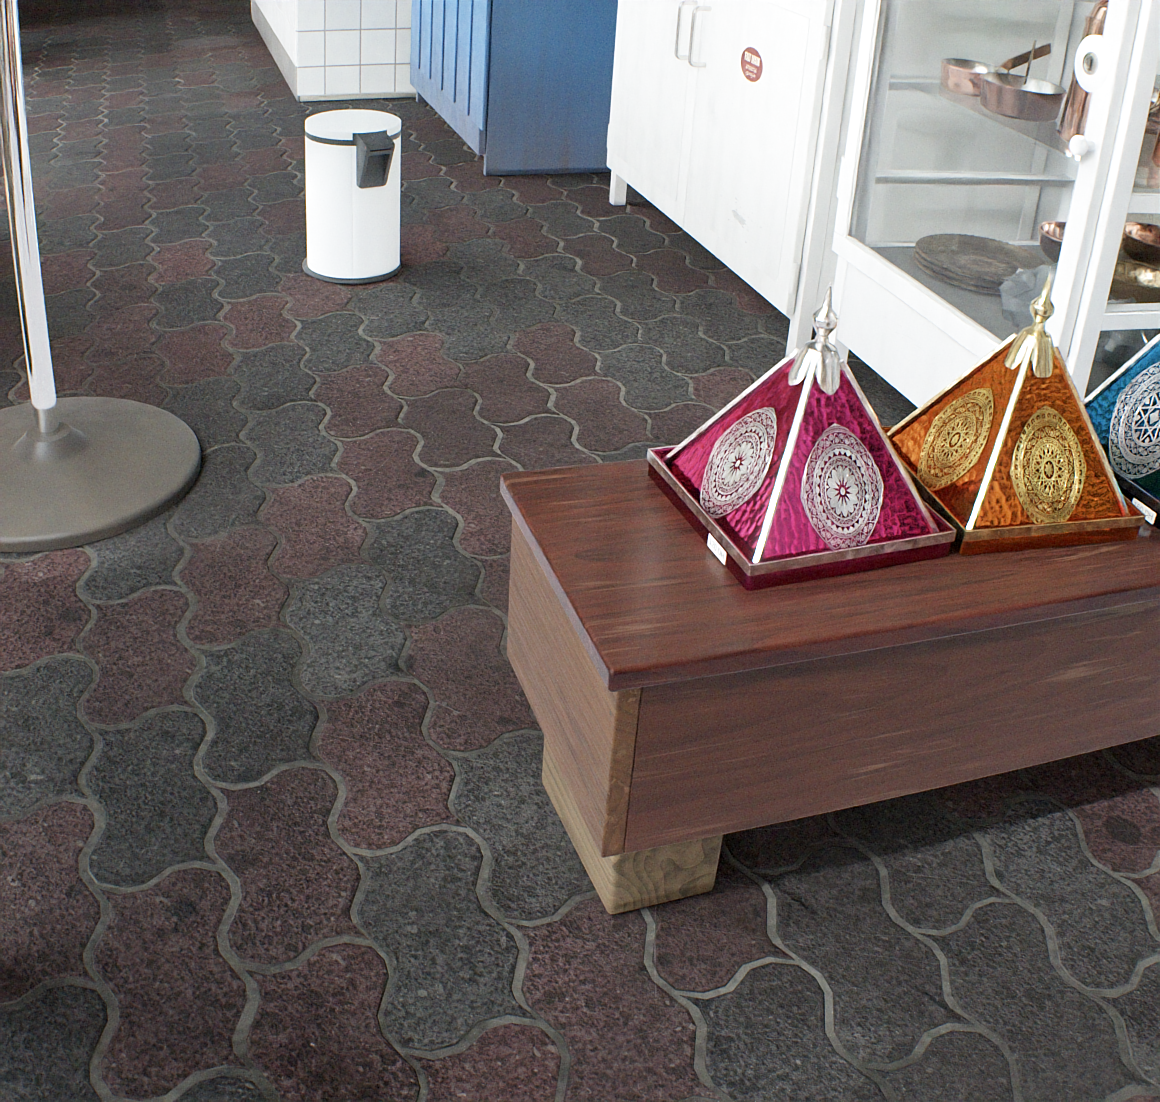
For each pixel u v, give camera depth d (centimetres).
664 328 221.5
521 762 125.4
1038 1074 96.3
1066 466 106.5
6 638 135.8
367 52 350.1
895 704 100.6
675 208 243.7
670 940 107.2
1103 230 135.2
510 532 161.5
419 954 104.1
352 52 348.8
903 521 102.7
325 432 181.7
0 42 136.3
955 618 96.8
